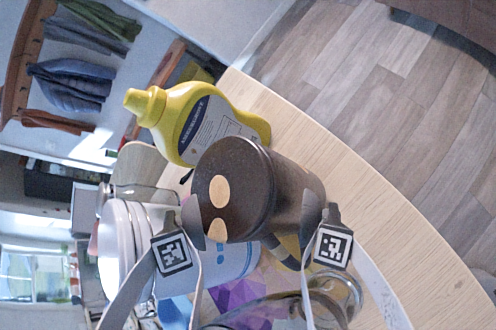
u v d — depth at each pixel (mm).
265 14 1283
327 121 989
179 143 186
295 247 227
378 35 842
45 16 742
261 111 303
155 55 1562
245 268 235
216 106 202
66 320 1387
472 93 503
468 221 476
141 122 163
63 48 1019
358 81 903
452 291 104
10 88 792
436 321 104
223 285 284
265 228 129
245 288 258
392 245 159
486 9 233
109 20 1026
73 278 1763
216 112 203
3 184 1752
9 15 510
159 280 142
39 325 1054
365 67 883
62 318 1365
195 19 1080
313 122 244
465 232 476
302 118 255
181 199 397
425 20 649
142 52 1475
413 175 677
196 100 181
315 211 115
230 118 219
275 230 142
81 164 1743
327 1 1092
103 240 160
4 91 709
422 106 677
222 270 201
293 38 1235
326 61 1043
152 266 88
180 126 177
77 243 2171
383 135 791
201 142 203
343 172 209
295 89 1153
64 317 1396
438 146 615
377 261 165
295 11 1269
